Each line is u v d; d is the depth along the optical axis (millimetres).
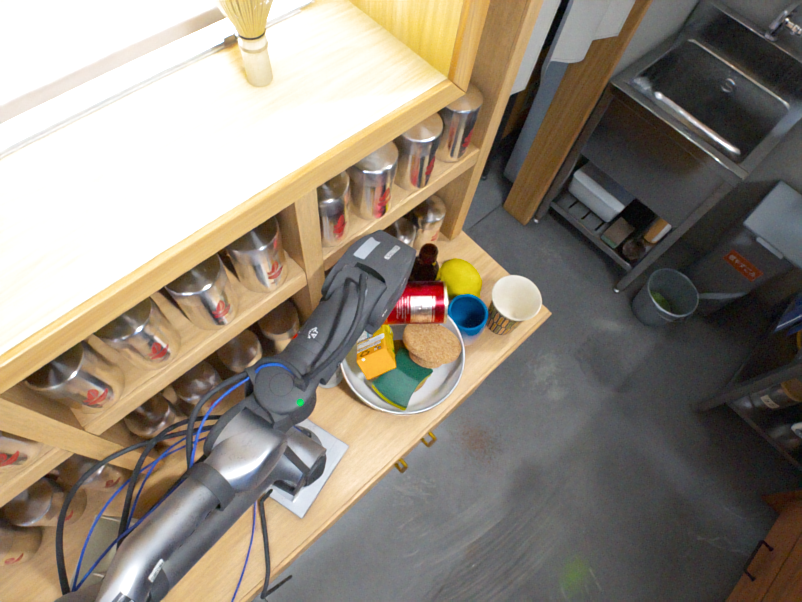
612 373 1710
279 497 780
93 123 412
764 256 1487
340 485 808
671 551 1475
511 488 1518
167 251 366
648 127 1354
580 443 1595
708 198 1340
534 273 1858
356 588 1366
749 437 1651
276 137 421
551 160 1629
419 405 833
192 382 754
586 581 1421
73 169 390
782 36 1336
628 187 1526
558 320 1781
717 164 1260
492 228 1930
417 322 799
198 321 592
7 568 714
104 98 418
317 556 1393
